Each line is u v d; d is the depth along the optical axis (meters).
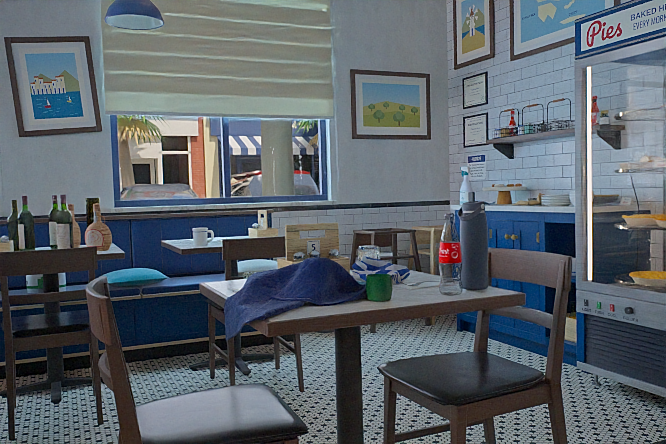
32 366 3.635
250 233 3.834
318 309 1.464
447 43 5.225
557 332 1.885
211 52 4.416
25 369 3.620
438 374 1.903
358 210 4.956
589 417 2.735
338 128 4.857
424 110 5.152
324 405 2.982
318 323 1.378
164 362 3.834
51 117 4.018
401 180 5.104
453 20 5.085
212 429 1.508
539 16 4.207
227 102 4.474
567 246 3.704
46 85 3.999
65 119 4.052
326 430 2.669
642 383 2.832
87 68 4.094
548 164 4.221
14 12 3.921
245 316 1.442
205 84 4.405
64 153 4.070
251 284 1.585
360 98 4.909
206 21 4.394
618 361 2.966
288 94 4.659
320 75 4.758
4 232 3.895
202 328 3.976
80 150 4.108
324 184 4.895
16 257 2.639
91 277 2.793
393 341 4.204
